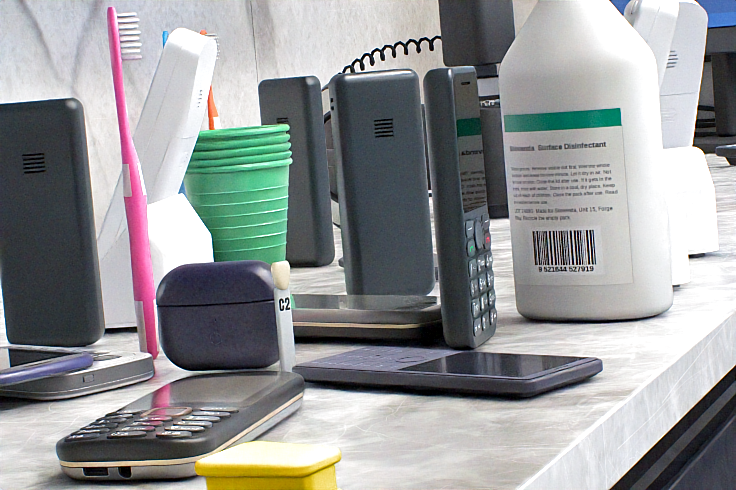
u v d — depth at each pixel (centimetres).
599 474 69.0
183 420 67.6
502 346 89.1
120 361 86.4
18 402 84.8
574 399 74.2
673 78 116.4
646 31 107.2
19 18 148.2
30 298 100.3
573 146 93.0
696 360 85.7
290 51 197.1
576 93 92.7
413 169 108.2
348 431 71.6
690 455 102.7
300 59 199.5
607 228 92.8
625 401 73.2
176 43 108.8
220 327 87.3
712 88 254.9
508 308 102.2
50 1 152.7
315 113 129.8
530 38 94.4
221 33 181.9
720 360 90.8
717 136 233.9
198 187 116.1
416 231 108.5
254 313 86.8
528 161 94.6
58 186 99.6
